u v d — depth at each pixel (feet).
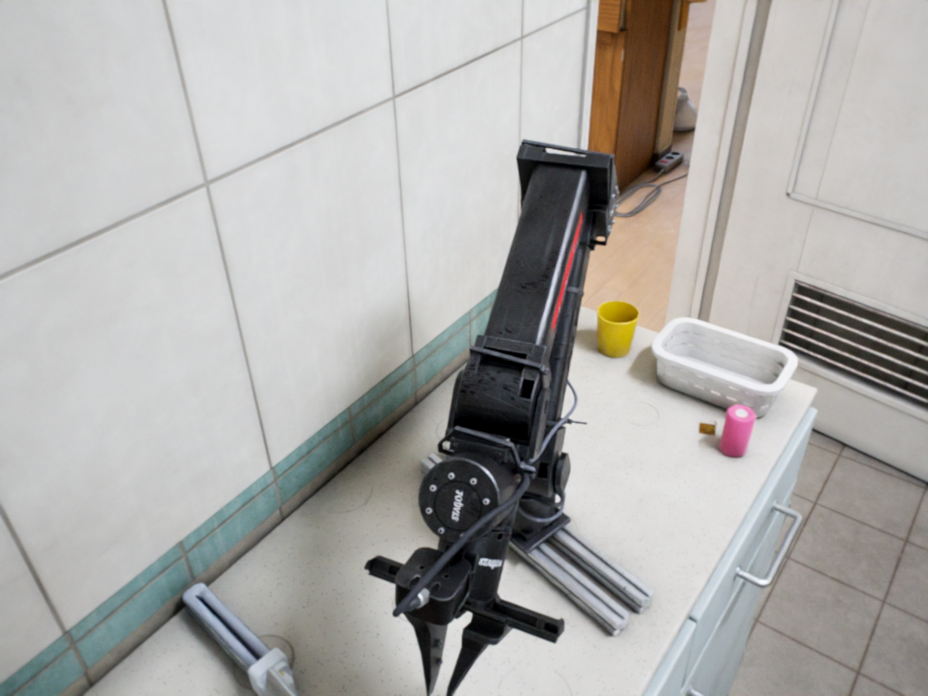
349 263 2.917
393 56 2.739
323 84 2.520
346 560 2.935
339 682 2.556
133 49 1.975
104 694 2.547
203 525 2.751
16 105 1.799
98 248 2.078
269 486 2.971
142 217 2.152
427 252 3.301
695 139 6.731
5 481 2.090
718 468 3.261
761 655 5.408
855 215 6.001
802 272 6.513
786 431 3.425
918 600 5.727
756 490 3.164
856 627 5.564
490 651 2.629
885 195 5.801
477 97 3.220
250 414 2.759
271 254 2.584
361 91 2.669
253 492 2.908
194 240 2.316
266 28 2.274
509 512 2.083
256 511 2.959
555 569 2.800
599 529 3.023
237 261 2.476
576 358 3.862
